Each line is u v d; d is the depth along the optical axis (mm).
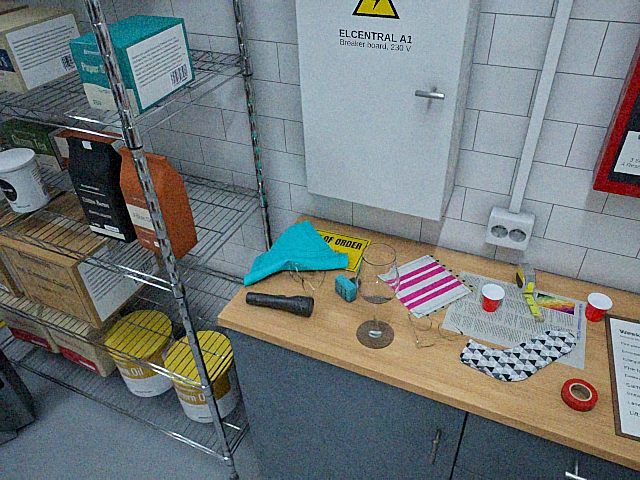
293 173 1420
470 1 856
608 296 1181
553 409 951
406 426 1137
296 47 1187
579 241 1170
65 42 1130
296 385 1236
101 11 806
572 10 911
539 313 1137
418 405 1071
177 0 1250
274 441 1476
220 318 1172
